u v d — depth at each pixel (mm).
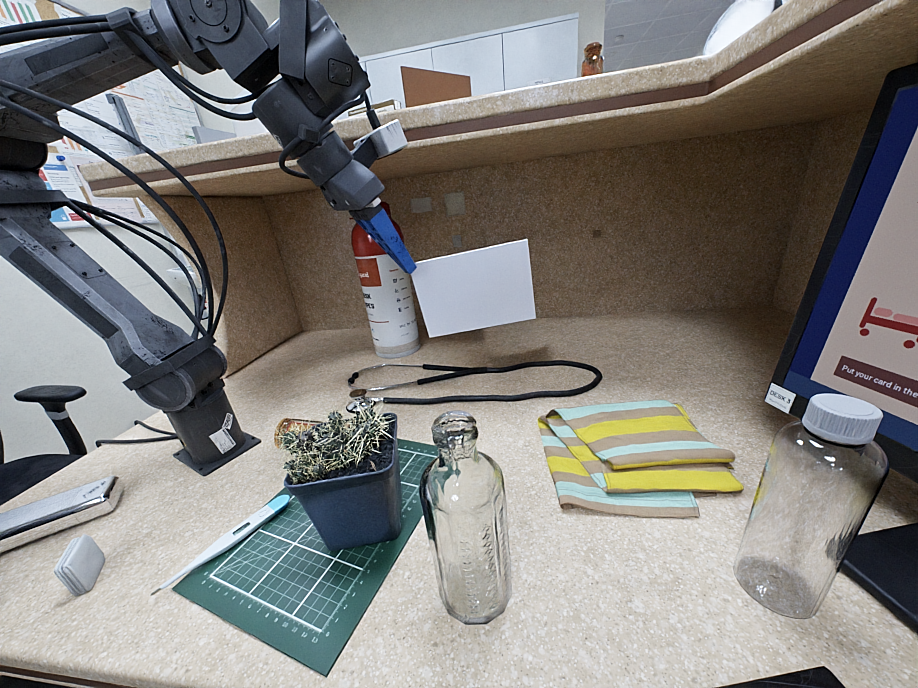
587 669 221
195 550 338
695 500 325
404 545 316
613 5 3386
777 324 681
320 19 301
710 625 236
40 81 302
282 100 315
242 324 774
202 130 666
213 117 2288
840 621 230
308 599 279
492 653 235
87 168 521
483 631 247
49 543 366
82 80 310
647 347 649
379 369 689
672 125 506
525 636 242
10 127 320
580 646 233
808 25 249
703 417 441
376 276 660
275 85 309
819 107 499
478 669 227
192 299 2194
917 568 243
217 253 716
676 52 4817
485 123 423
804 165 675
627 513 320
